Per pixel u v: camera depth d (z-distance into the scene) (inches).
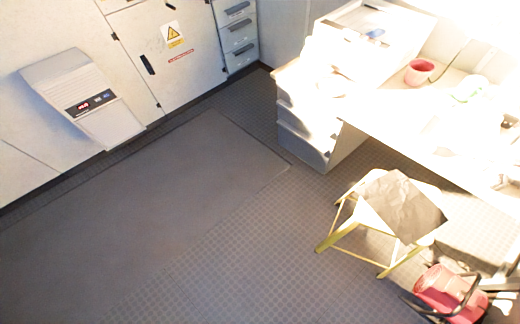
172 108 78.78
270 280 56.14
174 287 55.81
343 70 46.52
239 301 54.06
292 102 54.13
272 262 58.17
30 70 47.04
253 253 59.34
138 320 52.59
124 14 53.14
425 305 52.90
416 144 39.75
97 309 53.69
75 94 49.58
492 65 45.45
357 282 55.53
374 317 51.96
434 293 46.03
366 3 48.26
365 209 38.44
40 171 63.46
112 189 69.15
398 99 45.48
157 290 55.56
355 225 39.28
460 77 48.23
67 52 49.84
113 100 55.78
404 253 58.58
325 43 46.51
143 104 70.78
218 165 72.57
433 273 52.88
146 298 54.76
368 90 46.92
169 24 60.83
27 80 45.50
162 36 61.67
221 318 52.46
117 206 66.41
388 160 72.35
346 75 48.21
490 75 46.71
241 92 88.99
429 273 51.61
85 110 53.00
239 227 62.79
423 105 43.82
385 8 46.59
